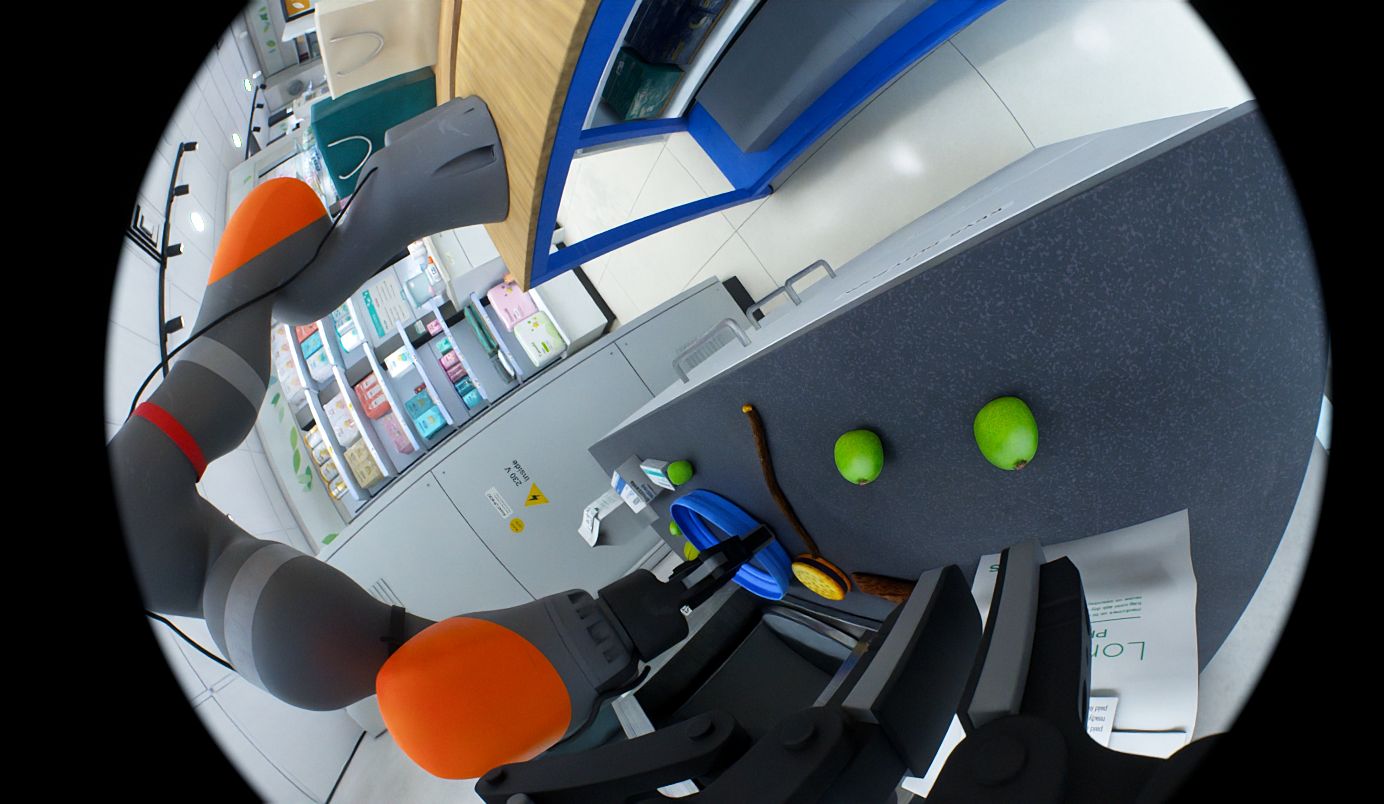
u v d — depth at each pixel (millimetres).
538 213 415
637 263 1813
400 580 589
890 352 144
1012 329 99
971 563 172
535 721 136
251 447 899
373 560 561
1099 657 52
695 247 1459
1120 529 85
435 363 1931
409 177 289
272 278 168
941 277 109
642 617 223
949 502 163
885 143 723
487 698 128
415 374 1839
